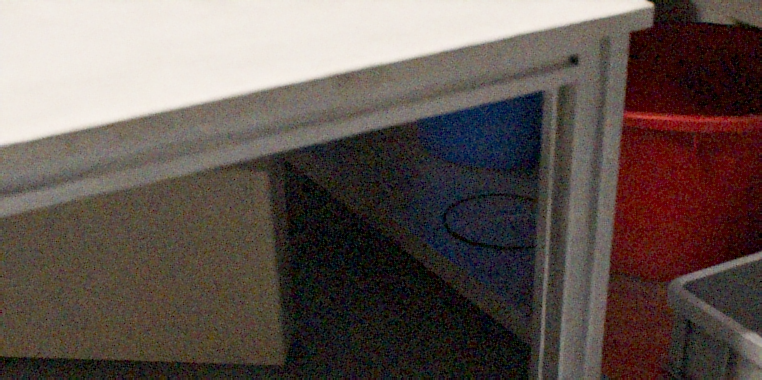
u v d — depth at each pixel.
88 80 0.892
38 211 1.697
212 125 0.887
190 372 1.806
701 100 1.659
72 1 1.022
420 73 0.932
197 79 0.891
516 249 1.624
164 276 1.741
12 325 1.806
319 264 2.042
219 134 0.895
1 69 0.910
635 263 1.552
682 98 1.663
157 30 0.968
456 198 1.737
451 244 1.637
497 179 1.781
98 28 0.973
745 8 1.059
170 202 1.675
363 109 0.948
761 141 1.428
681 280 1.352
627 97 1.655
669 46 1.634
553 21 0.972
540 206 1.119
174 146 0.893
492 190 1.755
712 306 1.391
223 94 0.869
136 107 0.854
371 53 0.925
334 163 1.828
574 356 1.178
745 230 1.515
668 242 1.516
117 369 1.814
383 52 0.926
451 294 1.964
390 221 1.703
